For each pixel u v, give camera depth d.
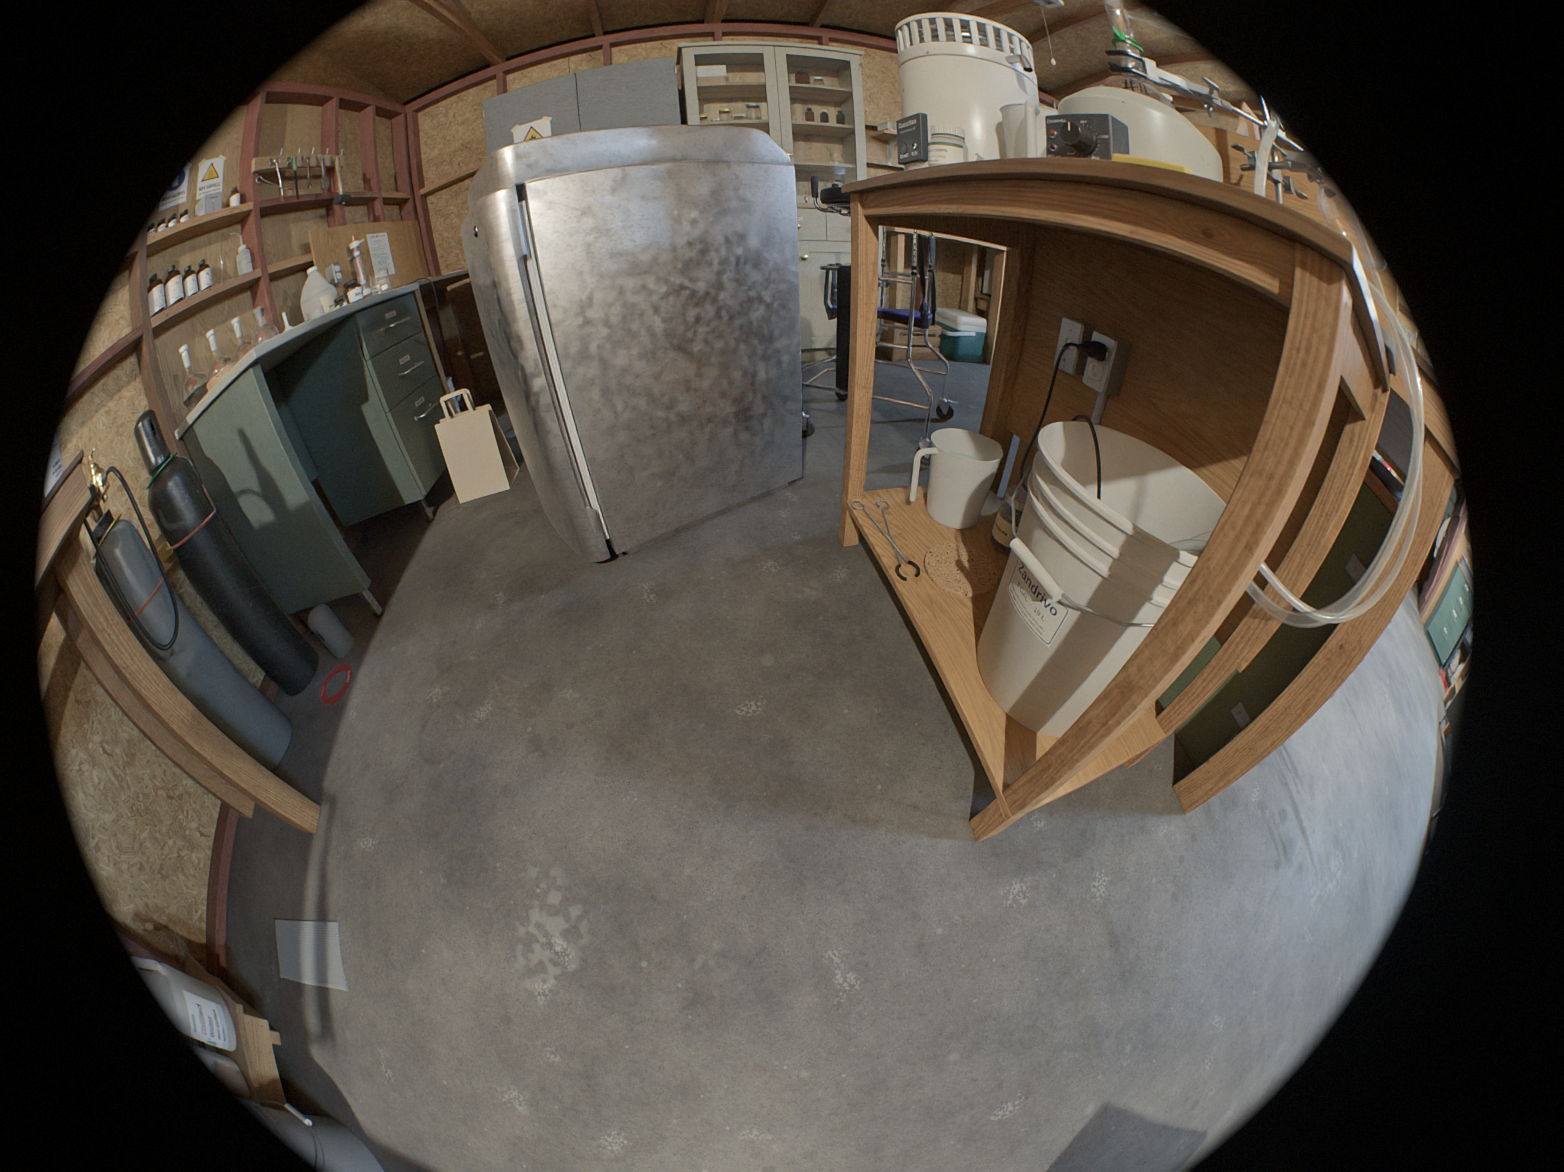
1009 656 0.536
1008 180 0.239
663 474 0.975
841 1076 0.339
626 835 0.615
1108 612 0.367
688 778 0.683
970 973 0.422
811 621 0.903
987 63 0.199
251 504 0.617
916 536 0.873
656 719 0.763
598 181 0.493
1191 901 0.377
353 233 0.884
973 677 0.629
